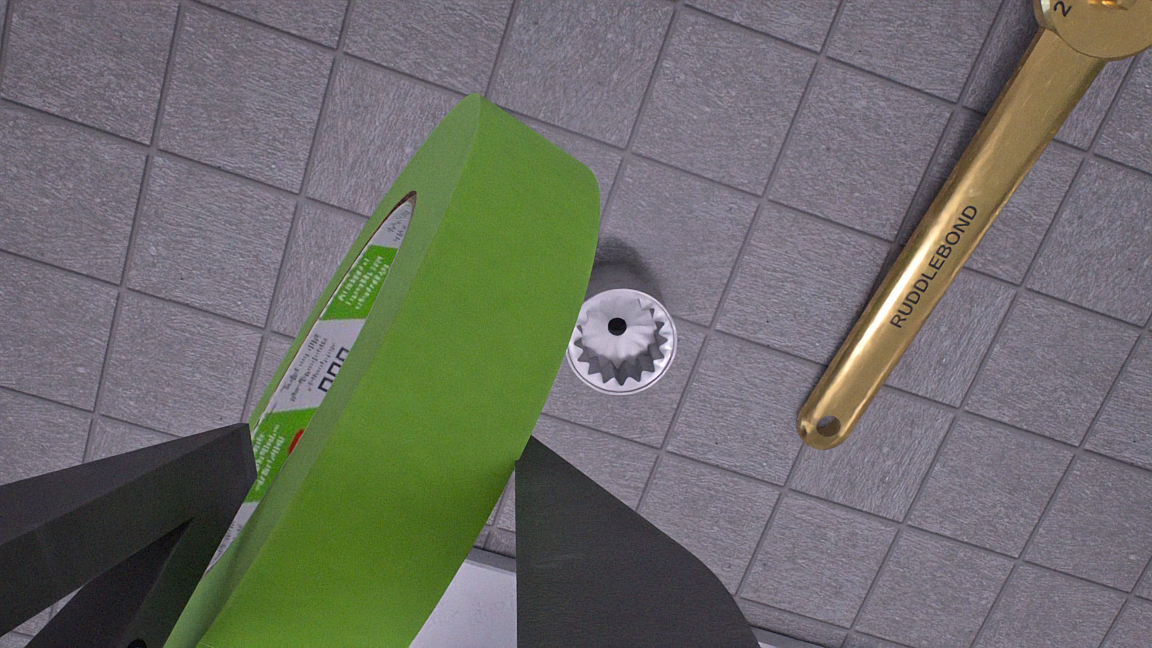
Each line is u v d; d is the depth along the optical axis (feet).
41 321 1.423
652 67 1.339
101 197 1.371
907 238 1.426
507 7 1.309
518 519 0.335
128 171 1.361
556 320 0.432
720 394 1.493
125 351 1.442
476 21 1.314
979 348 1.484
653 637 0.244
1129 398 1.517
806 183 1.396
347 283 0.680
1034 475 1.554
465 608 1.537
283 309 1.429
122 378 1.454
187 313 1.427
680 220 1.407
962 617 1.632
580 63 1.335
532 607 0.262
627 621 0.253
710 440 1.517
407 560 0.397
